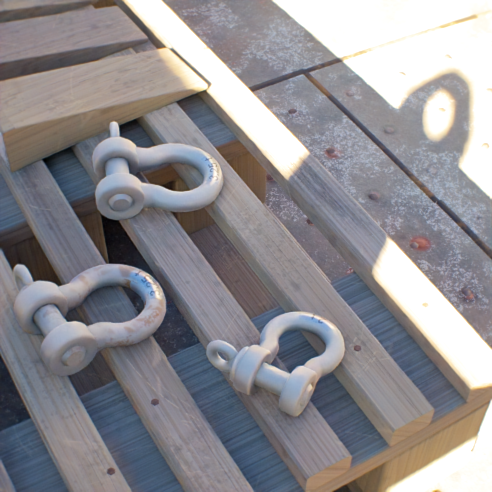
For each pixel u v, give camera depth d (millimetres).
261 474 582
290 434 578
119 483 553
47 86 774
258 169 853
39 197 728
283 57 1100
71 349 590
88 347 600
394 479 645
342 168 962
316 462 563
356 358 618
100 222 790
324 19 1161
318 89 1056
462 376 609
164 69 827
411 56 1106
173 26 895
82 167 784
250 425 608
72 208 760
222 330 636
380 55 1106
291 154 761
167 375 610
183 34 885
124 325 612
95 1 927
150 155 726
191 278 668
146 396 598
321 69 1084
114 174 689
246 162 837
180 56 859
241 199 724
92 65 813
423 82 1068
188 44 872
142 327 615
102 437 601
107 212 699
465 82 1070
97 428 606
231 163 827
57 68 837
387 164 967
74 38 849
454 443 664
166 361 619
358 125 1009
